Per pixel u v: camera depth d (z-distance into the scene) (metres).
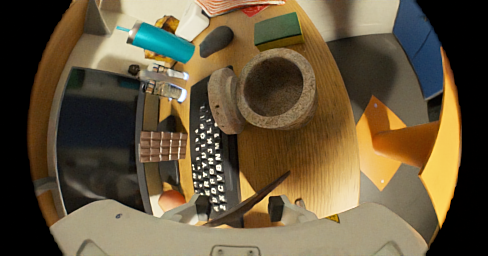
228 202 0.207
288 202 0.087
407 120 0.370
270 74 0.157
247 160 0.203
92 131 0.178
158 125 0.413
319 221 0.051
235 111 0.144
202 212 0.084
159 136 0.241
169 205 0.256
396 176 0.407
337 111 0.131
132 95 0.290
